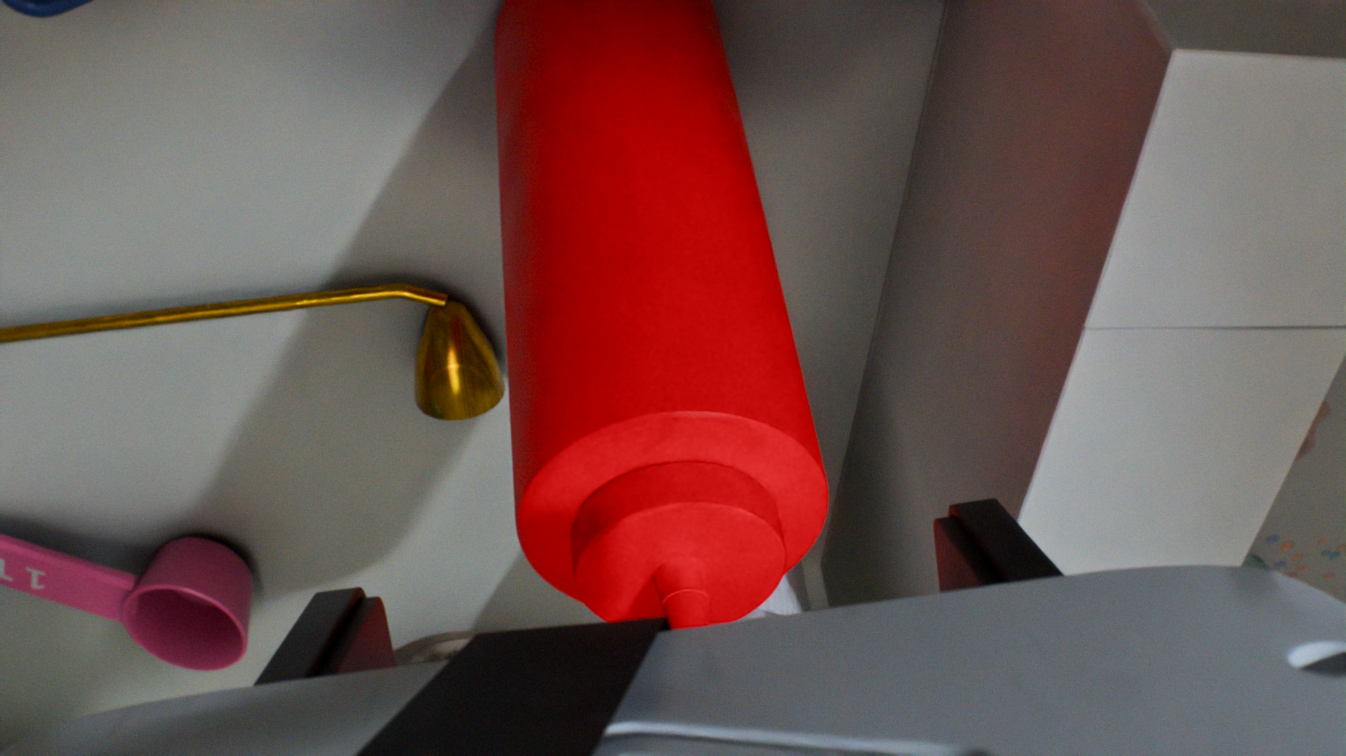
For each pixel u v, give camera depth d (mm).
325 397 470
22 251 418
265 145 405
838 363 485
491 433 488
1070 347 322
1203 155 277
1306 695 85
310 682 109
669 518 265
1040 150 336
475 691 96
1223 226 289
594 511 270
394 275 441
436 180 420
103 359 449
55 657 543
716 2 392
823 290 463
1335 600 100
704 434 268
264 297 434
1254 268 298
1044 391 337
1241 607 99
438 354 440
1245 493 346
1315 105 271
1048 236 333
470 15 386
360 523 510
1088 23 307
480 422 485
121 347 446
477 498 508
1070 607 103
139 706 108
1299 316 309
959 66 389
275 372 460
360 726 99
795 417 279
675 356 274
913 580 438
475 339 443
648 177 309
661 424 265
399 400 474
